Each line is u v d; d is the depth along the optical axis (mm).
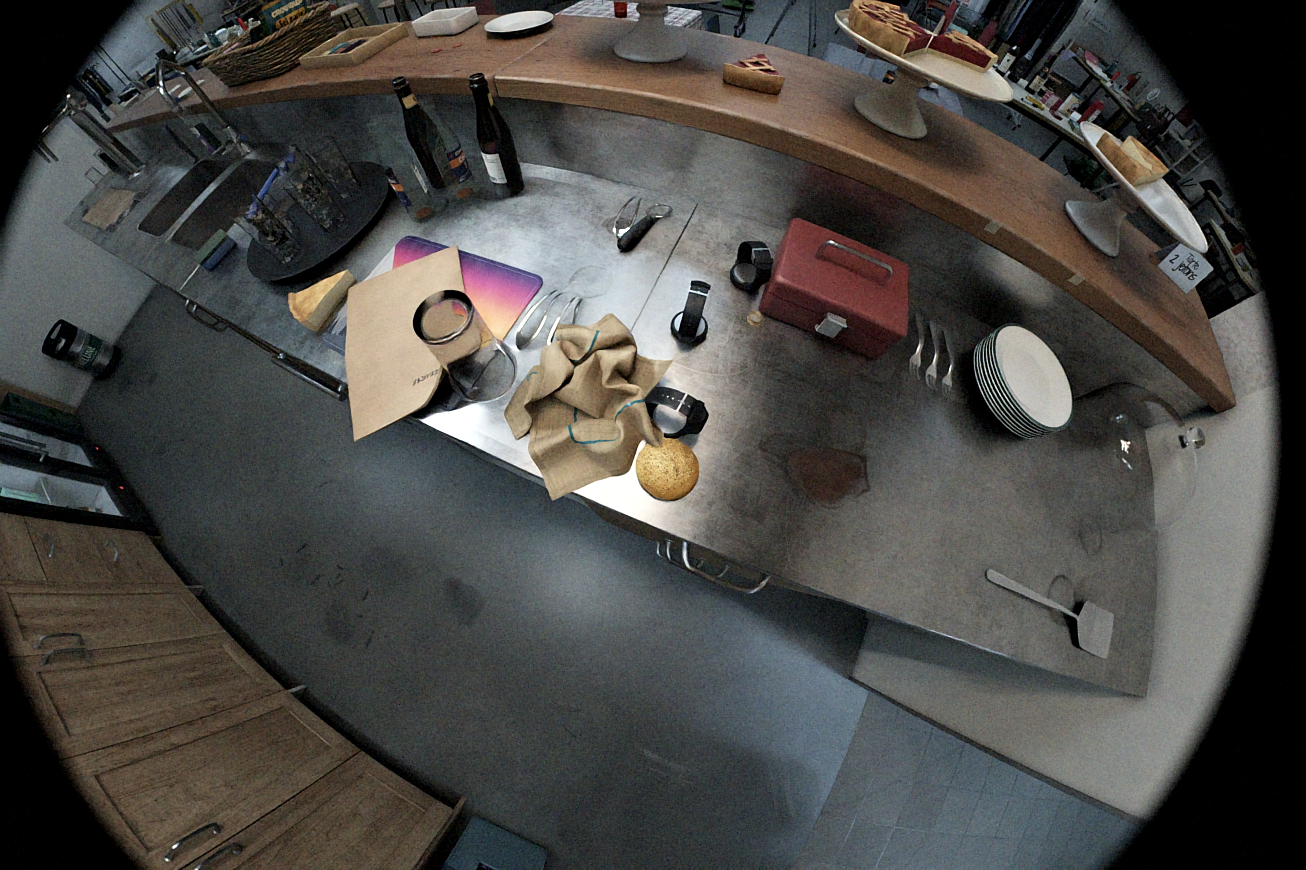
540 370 439
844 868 854
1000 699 562
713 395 463
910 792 937
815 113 411
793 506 416
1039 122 1327
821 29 3061
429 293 515
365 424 453
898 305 424
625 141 521
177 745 530
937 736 1002
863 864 852
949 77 293
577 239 553
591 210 576
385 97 551
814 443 441
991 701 580
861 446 439
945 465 429
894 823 900
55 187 954
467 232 566
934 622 364
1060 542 385
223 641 984
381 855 614
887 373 474
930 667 805
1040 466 424
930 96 1150
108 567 826
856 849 878
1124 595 348
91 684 469
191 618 968
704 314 503
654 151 521
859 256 412
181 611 958
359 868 547
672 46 448
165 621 858
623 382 439
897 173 375
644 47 444
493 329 496
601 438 418
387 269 542
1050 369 423
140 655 664
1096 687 380
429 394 443
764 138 417
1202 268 299
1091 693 384
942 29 1329
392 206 601
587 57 468
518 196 593
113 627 664
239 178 755
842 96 437
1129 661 313
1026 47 1842
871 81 469
